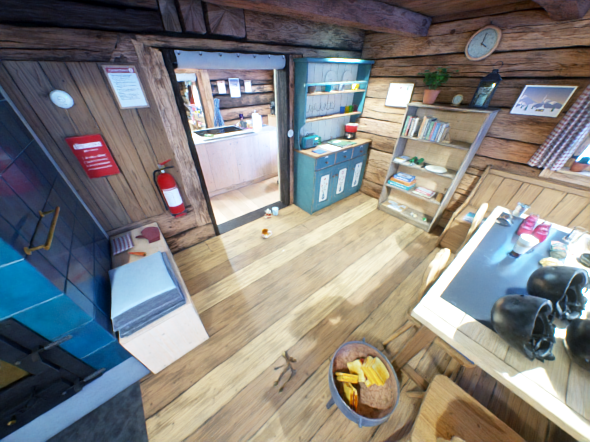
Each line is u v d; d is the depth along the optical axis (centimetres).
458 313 99.4
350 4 147.1
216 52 174.2
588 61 152.6
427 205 279.5
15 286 76.3
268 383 138.7
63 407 114.3
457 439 62.2
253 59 193.4
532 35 167.0
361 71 278.6
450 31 202.3
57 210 99.7
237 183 365.9
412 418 124.1
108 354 114.8
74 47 129.3
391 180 284.2
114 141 161.7
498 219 162.0
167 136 182.0
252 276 212.3
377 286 201.2
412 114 245.8
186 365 147.7
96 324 102.4
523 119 187.1
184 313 133.6
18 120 120.3
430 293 108.6
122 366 126.6
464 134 221.9
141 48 146.9
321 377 141.2
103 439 117.7
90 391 120.5
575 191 175.9
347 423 122.6
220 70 438.1
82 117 145.1
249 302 188.1
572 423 68.0
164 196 192.1
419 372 143.1
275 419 124.2
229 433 119.5
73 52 130.1
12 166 93.3
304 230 274.3
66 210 127.3
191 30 159.8
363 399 123.0
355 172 321.3
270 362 148.8
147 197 194.9
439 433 87.4
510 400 130.6
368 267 221.1
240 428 121.1
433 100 220.1
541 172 189.2
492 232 149.2
